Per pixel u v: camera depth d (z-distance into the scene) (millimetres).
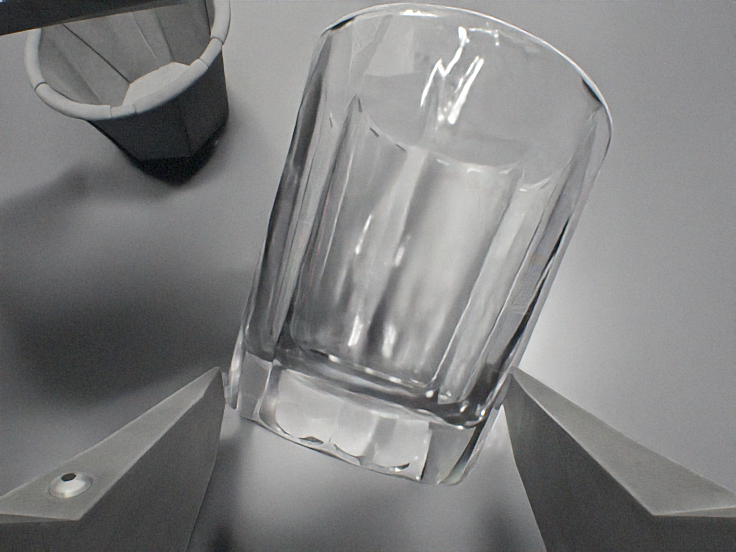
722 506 69
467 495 144
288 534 142
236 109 181
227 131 178
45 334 159
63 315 161
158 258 166
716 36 188
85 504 72
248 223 168
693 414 149
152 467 89
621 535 76
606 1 193
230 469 147
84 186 173
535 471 105
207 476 112
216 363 156
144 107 133
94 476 79
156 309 161
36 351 157
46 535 62
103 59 169
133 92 183
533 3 193
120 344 158
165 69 185
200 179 173
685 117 178
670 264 163
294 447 149
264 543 142
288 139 177
